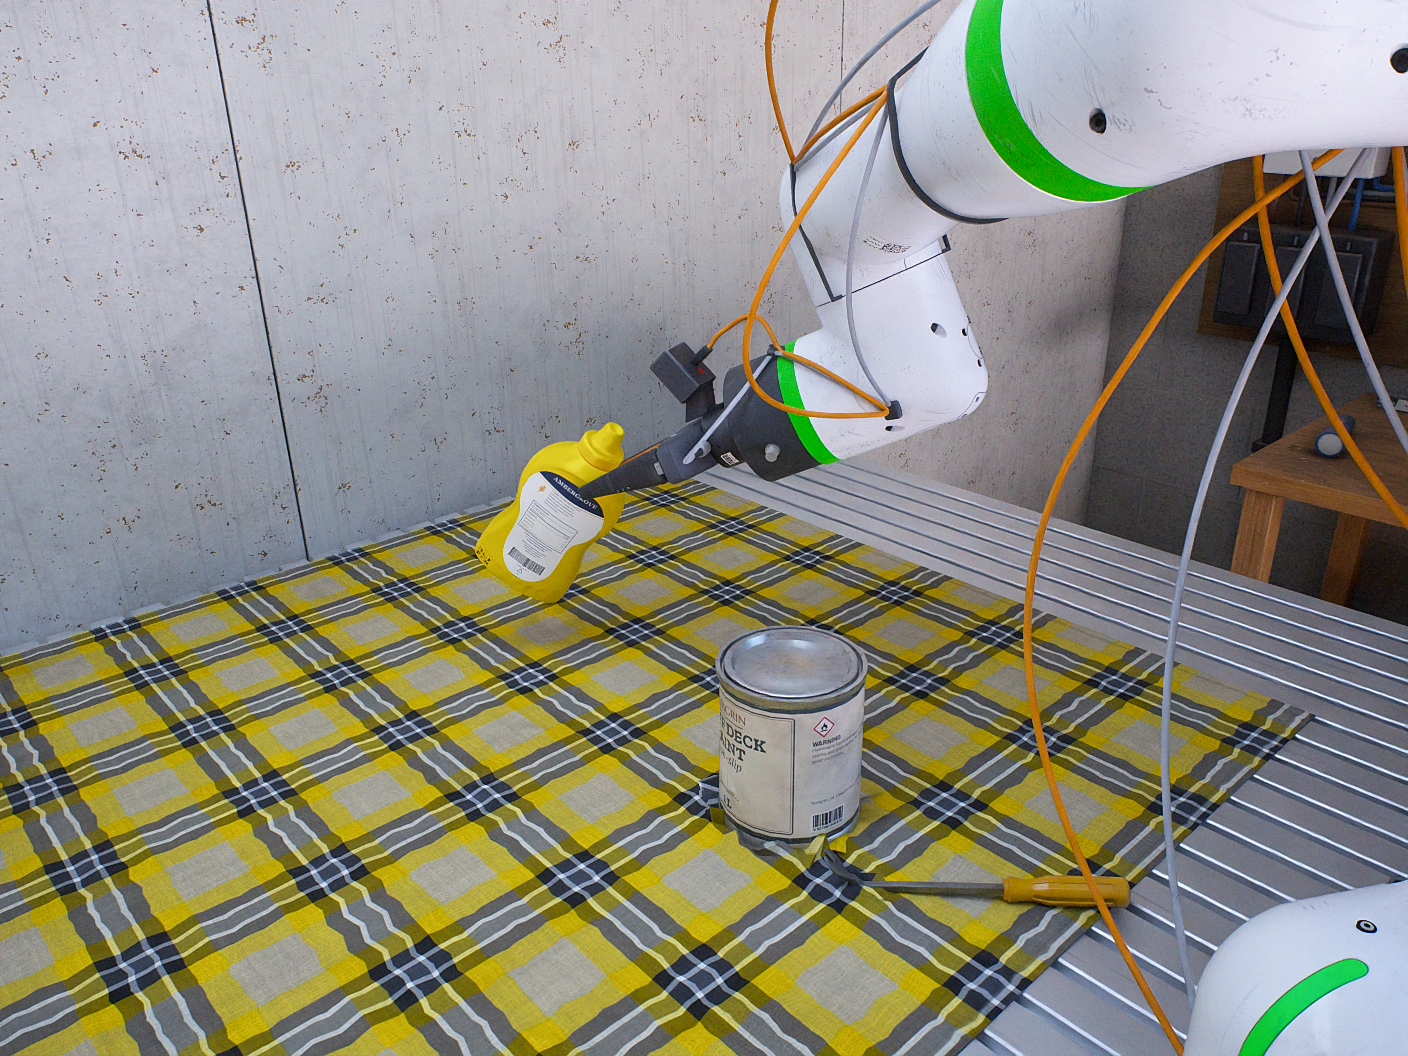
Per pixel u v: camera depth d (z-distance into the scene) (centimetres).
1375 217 209.2
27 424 111.8
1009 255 221.0
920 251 78.7
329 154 124.5
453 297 140.1
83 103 107.1
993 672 103.8
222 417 124.8
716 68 157.9
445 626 114.3
